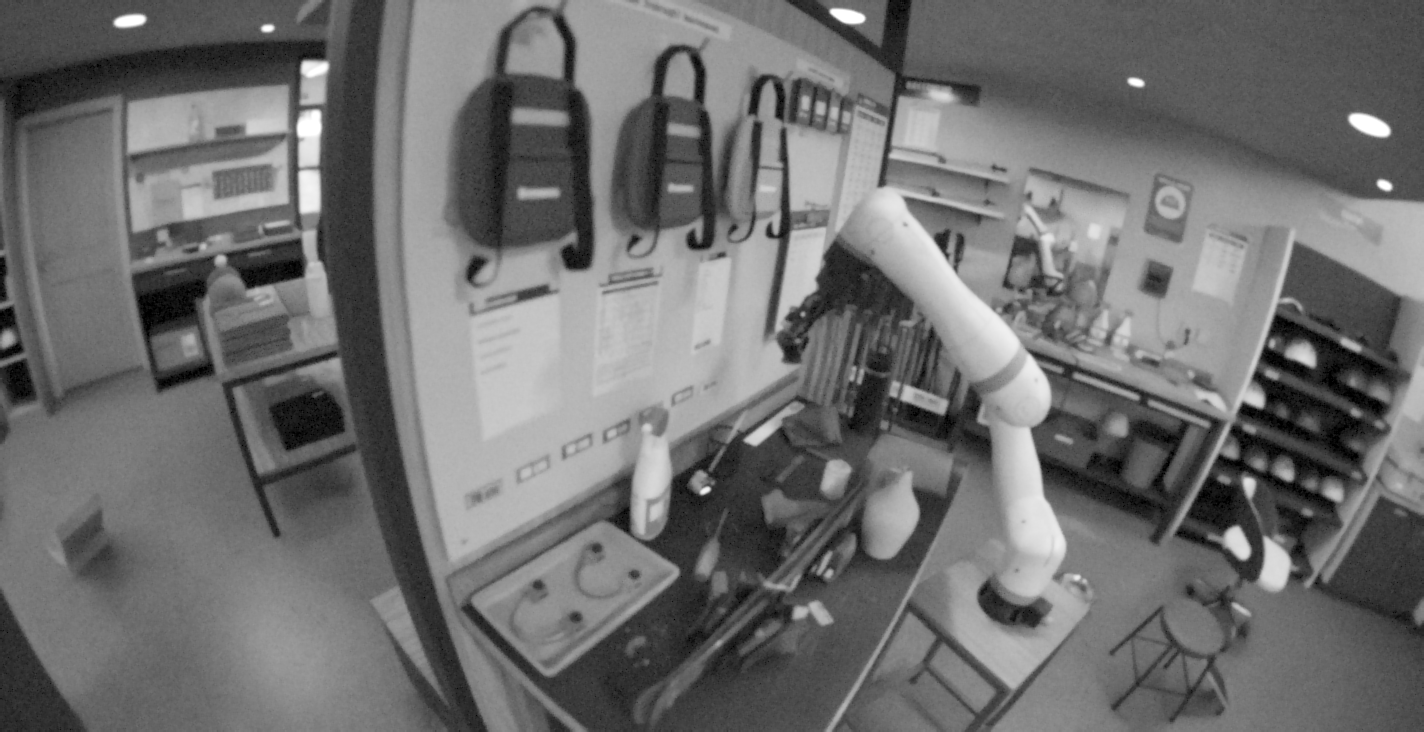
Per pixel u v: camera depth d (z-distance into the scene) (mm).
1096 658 1596
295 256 2965
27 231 1321
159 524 1426
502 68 491
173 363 2398
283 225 2846
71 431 1587
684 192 786
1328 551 1600
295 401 1902
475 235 538
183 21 1512
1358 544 1407
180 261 2221
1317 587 1650
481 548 782
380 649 1377
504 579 776
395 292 552
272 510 1791
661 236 883
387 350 564
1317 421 1711
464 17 473
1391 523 1224
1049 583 1143
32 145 1198
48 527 991
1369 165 1010
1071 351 2487
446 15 456
